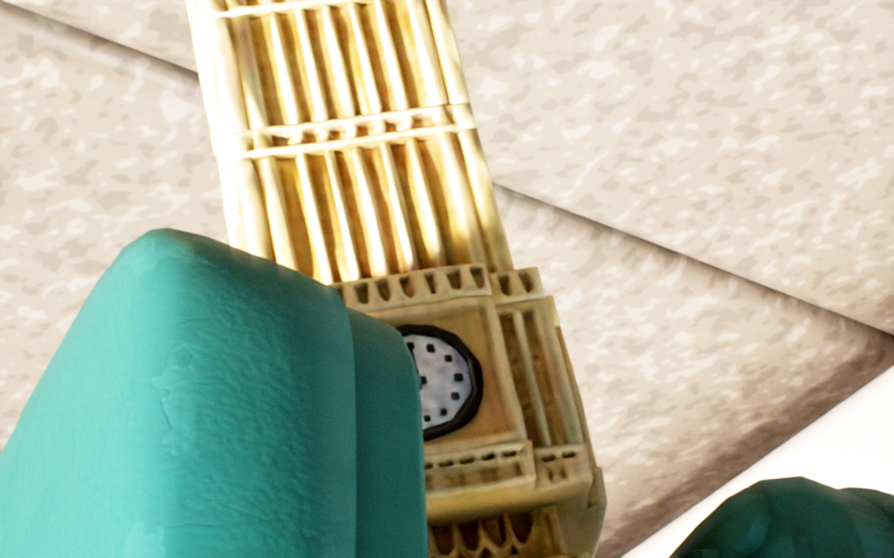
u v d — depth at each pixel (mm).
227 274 90
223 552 80
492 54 192
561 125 202
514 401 108
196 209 202
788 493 105
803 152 213
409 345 110
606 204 214
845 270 232
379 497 86
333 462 85
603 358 237
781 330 240
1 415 224
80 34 182
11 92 183
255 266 91
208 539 80
